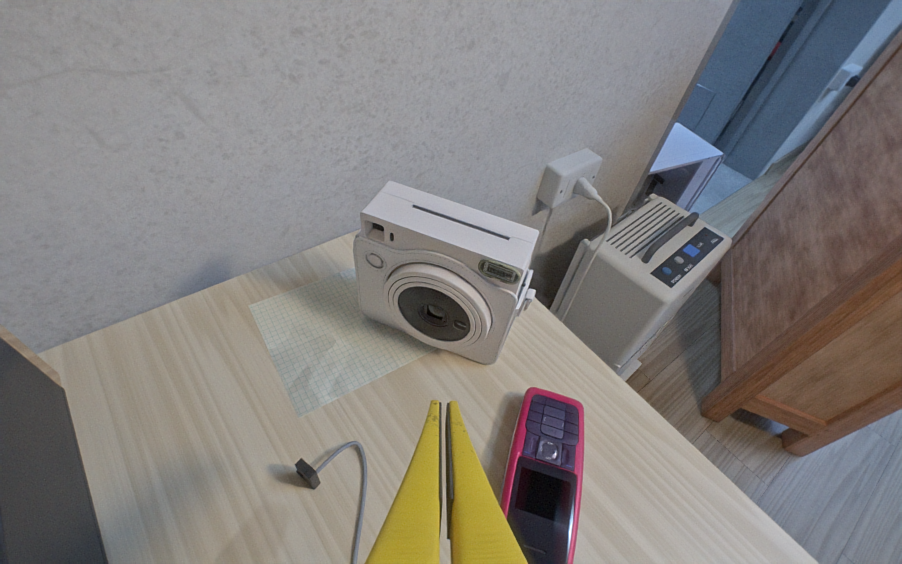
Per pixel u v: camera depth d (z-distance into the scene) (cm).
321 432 32.7
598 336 101.6
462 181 70.3
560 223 105.0
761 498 111.9
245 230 50.7
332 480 30.6
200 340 36.7
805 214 114.5
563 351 40.2
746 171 217.6
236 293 40.3
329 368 36.3
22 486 21.4
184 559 26.7
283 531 28.2
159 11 33.1
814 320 92.6
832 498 114.0
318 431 32.7
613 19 67.3
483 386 36.8
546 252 111.4
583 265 95.1
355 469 31.3
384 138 54.6
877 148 96.0
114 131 36.3
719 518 31.9
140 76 35.0
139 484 29.1
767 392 111.6
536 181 84.9
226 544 27.4
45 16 29.6
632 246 91.7
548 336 41.1
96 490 28.5
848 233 94.2
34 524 20.8
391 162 58.0
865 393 99.9
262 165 46.7
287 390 34.6
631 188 119.3
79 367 33.9
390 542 12.3
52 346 45.3
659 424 36.4
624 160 104.3
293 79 42.8
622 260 88.5
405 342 38.8
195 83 37.7
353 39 43.9
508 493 29.3
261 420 32.8
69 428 29.6
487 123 64.8
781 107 195.7
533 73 64.0
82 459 29.7
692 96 217.7
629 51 75.7
